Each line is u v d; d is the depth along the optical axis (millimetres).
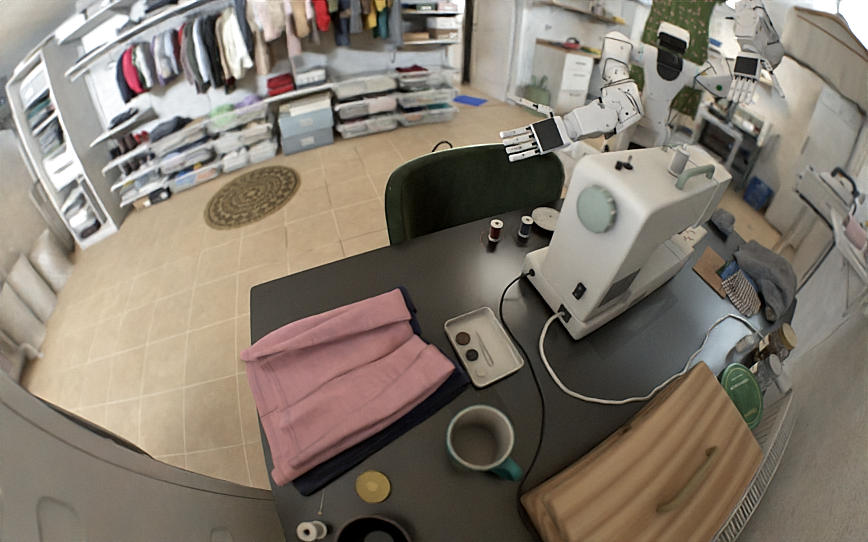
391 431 374
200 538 208
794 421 305
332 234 1773
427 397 405
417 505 316
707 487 190
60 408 137
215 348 1197
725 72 609
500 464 291
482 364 468
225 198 2096
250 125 2243
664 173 361
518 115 3311
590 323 457
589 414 398
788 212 1742
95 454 127
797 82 1274
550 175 783
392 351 468
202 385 1054
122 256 1630
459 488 333
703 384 290
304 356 439
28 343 757
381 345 464
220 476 788
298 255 1647
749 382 325
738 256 619
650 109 920
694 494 190
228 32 1481
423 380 398
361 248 1689
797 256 1545
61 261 1331
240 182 2262
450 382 419
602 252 379
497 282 591
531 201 853
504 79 3457
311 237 1755
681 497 178
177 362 1111
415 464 358
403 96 2632
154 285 1445
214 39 1508
